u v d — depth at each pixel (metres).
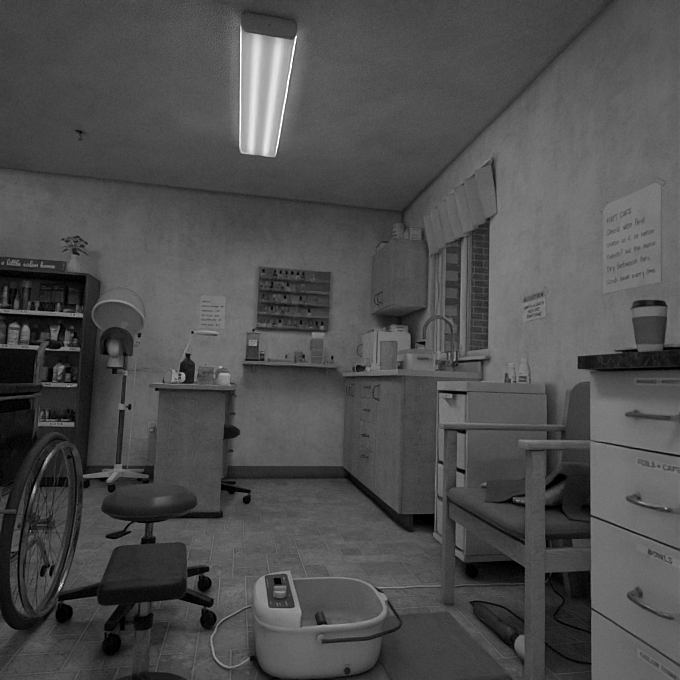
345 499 3.462
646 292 1.754
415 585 2.020
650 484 1.005
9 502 1.402
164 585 1.110
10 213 3.864
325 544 2.488
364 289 4.396
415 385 2.809
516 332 2.566
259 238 4.241
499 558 2.119
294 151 3.409
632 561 1.039
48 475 3.497
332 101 2.785
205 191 4.178
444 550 1.870
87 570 2.051
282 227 4.288
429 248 3.743
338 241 4.380
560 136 2.288
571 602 1.912
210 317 4.110
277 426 4.155
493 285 2.827
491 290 2.847
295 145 3.321
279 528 2.729
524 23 2.137
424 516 3.088
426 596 1.918
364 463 3.497
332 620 1.610
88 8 2.142
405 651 1.499
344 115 2.926
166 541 2.446
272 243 4.260
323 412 4.241
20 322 3.808
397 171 3.669
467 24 2.155
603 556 1.120
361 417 3.648
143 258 4.038
